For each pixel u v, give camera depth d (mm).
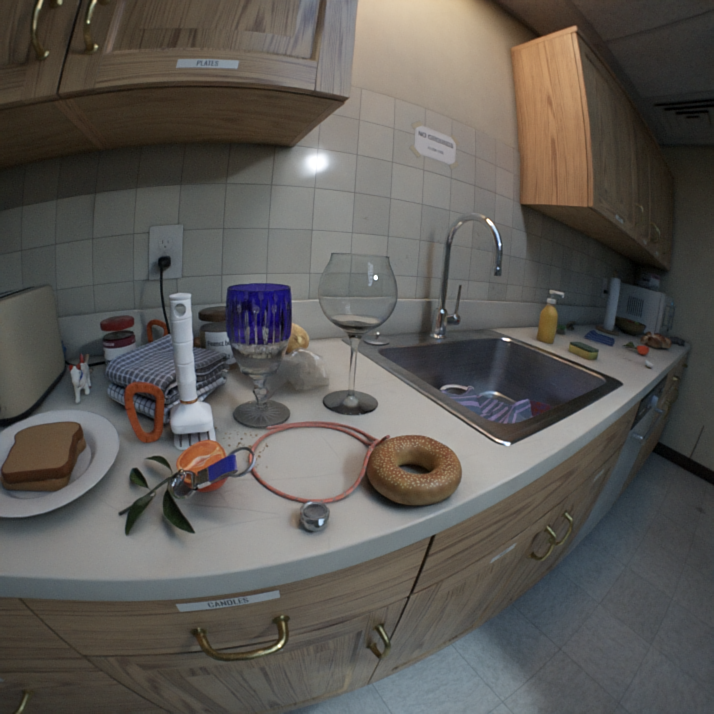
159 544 214
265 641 282
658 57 609
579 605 767
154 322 633
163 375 396
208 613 226
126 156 523
